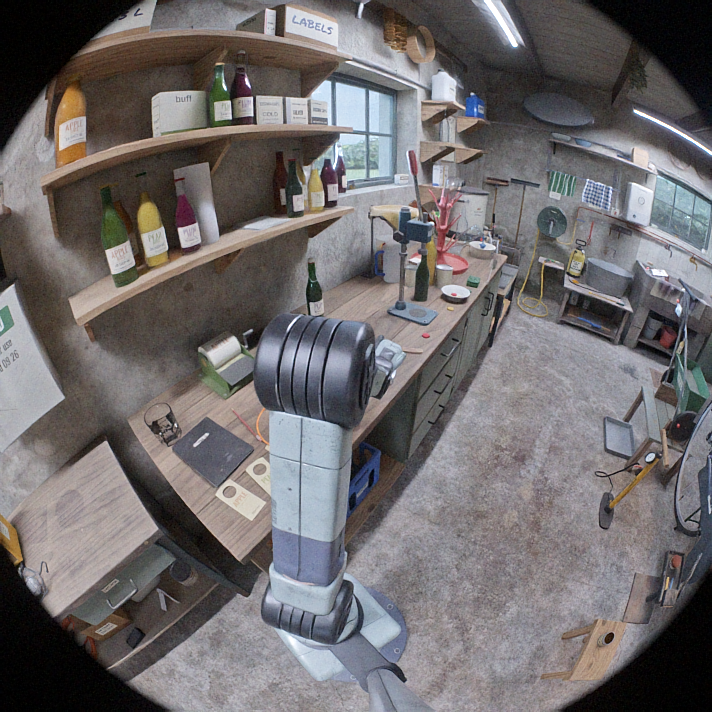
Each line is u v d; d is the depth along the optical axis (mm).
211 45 460
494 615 932
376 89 1454
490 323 2406
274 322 274
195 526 1223
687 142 1310
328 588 300
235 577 1099
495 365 2388
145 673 494
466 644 835
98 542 459
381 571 1170
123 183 595
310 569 297
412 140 1767
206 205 720
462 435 1828
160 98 448
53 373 506
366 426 835
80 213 520
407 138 1777
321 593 295
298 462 277
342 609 320
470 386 2194
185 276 892
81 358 648
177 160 704
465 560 1186
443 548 1250
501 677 649
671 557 647
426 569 1167
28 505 440
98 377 712
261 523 592
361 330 265
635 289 2446
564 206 2796
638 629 545
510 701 509
